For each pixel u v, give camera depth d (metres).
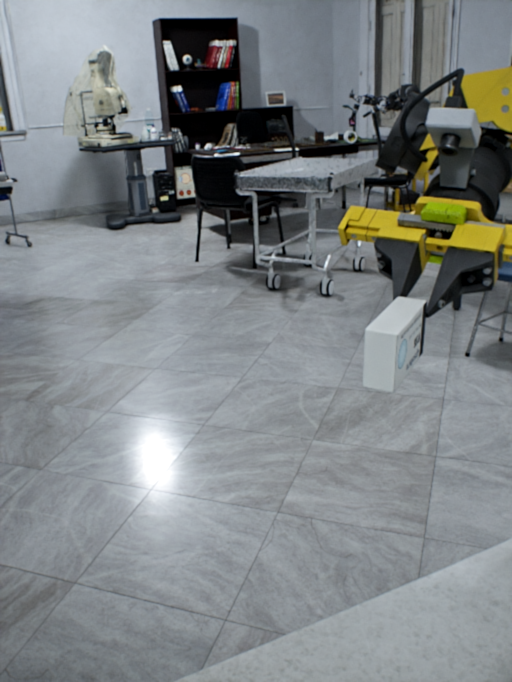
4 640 1.553
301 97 7.901
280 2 7.398
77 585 1.720
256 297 4.030
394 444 2.318
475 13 5.685
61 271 4.876
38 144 6.784
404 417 2.500
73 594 1.689
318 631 0.606
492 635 0.591
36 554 1.846
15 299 4.245
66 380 2.983
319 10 7.632
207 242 5.564
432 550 1.783
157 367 3.074
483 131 0.553
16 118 6.583
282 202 7.315
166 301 4.042
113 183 7.259
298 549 1.815
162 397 2.768
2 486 2.183
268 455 2.290
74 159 6.992
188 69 6.952
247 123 6.794
